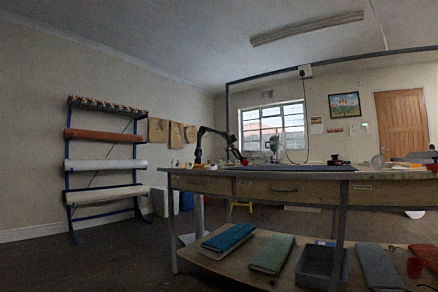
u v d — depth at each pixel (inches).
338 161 38.95
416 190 18.21
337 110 112.23
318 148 119.92
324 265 37.03
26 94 55.80
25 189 54.80
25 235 51.46
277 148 58.61
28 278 31.49
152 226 87.20
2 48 44.77
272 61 110.60
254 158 135.01
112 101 92.76
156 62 110.16
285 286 31.86
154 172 116.16
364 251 36.67
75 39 71.72
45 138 63.46
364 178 21.42
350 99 106.75
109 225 82.78
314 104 122.41
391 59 85.98
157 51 97.29
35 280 31.81
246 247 52.00
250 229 58.07
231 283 43.72
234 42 91.25
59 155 68.66
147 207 108.68
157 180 117.80
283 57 104.56
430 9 41.03
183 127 141.33
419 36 58.57
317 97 121.09
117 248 60.27
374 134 97.19
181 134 135.47
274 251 44.76
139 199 104.95
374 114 97.15
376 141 96.18
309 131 124.26
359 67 101.74
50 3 47.15
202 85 153.59
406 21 52.71
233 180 37.47
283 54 101.03
